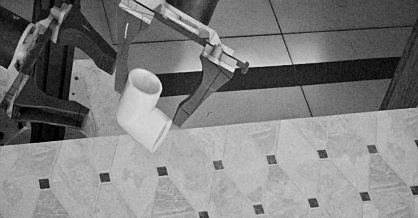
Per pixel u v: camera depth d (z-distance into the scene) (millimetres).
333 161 1573
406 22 2932
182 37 2707
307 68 2734
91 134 1805
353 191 1545
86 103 1853
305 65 2740
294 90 2676
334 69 2754
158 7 2757
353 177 1562
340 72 2752
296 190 1523
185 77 2623
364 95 2718
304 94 2676
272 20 2820
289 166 1548
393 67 2807
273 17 2828
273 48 2755
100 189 1449
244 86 2647
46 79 1645
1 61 1168
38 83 1634
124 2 1144
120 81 1152
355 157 1587
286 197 1511
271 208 1493
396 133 1637
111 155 1490
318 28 2839
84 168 1466
